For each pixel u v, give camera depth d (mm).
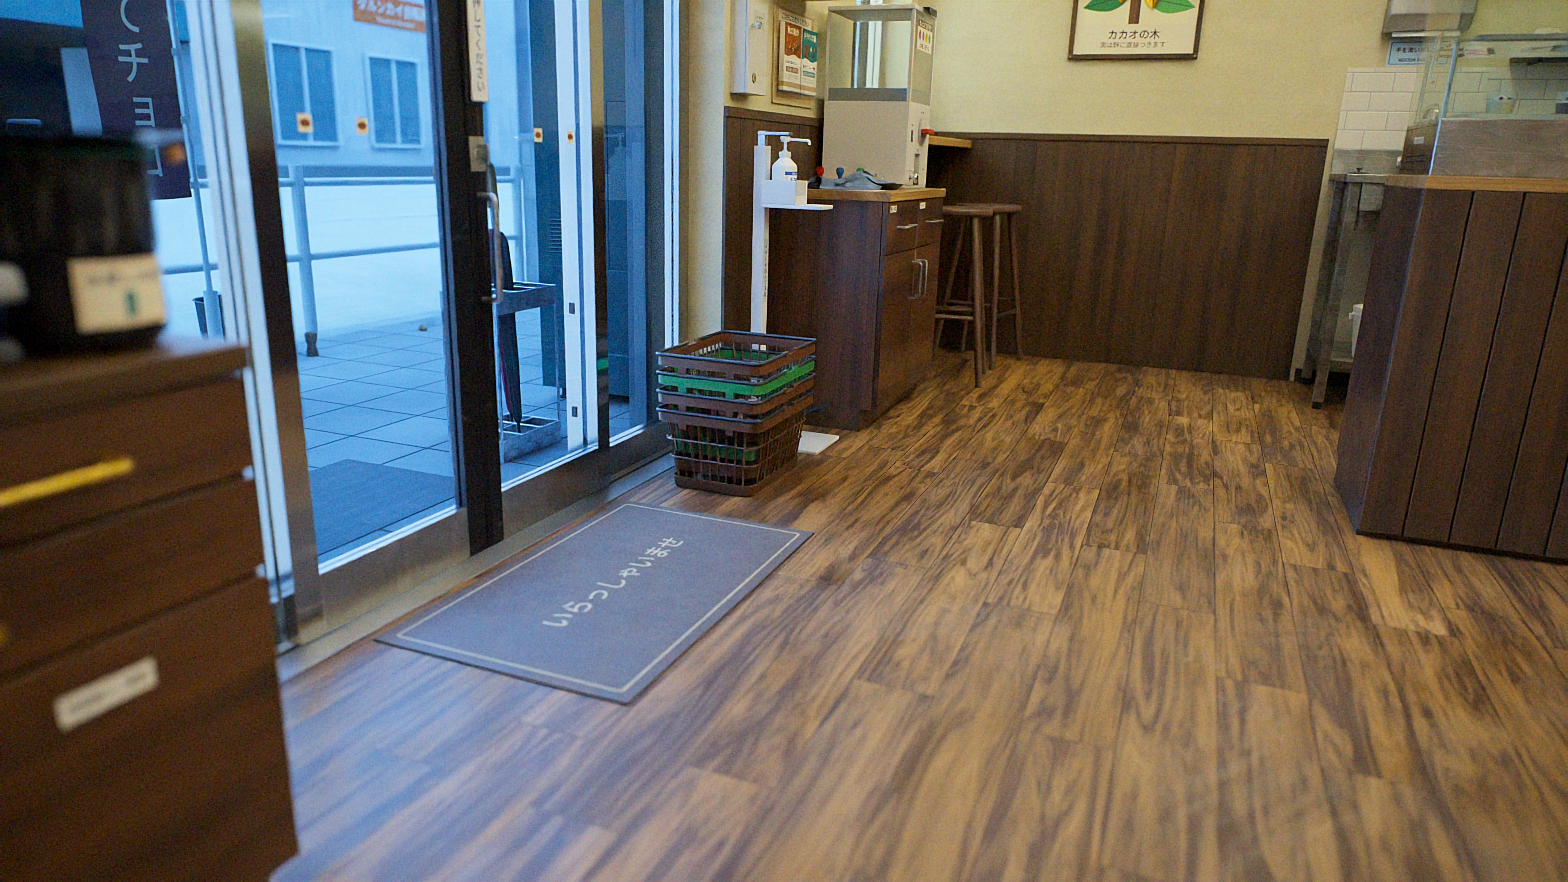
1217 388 4316
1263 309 4478
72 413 880
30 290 893
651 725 1643
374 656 1838
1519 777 1572
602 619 1999
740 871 1314
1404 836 1423
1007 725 1674
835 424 3480
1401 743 1656
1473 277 2361
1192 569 2352
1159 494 2887
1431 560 2451
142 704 978
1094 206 4641
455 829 1378
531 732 1613
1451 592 2266
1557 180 2257
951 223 4906
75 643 909
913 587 2206
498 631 1937
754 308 3221
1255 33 4249
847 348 3395
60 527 883
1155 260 4598
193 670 1025
